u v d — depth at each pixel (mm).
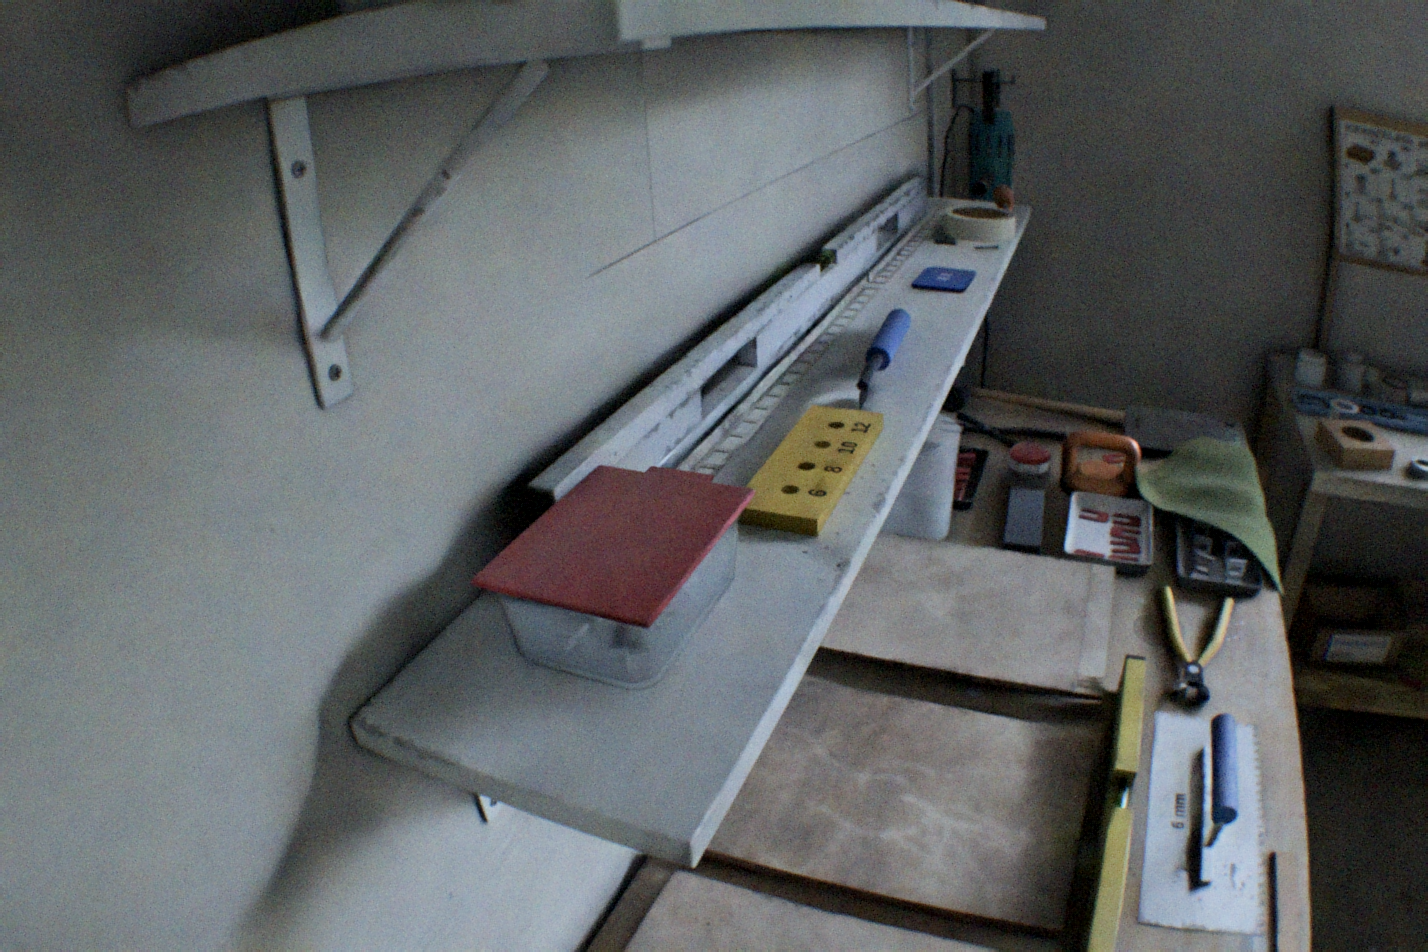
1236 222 1766
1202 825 722
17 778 245
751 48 769
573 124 539
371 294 407
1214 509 1213
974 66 1861
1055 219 1944
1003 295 2074
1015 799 777
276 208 343
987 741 849
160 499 309
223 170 312
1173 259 1866
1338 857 1457
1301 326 1793
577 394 593
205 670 336
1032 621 993
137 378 292
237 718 354
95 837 278
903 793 799
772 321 781
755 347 756
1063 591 1038
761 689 436
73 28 230
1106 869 652
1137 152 1798
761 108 809
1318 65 1527
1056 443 1442
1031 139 1885
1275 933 602
